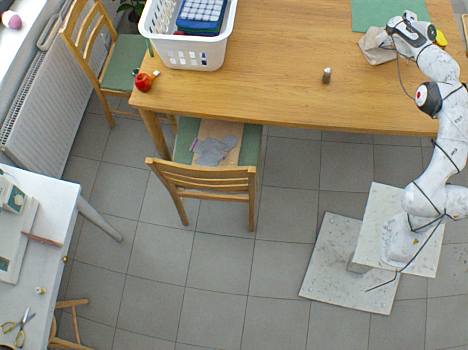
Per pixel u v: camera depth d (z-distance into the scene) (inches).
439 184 40.40
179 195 69.70
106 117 92.74
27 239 49.17
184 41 63.15
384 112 65.33
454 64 46.21
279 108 66.08
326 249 77.01
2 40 68.02
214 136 74.61
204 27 73.43
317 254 76.36
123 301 69.01
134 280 72.33
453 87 45.44
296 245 78.30
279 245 78.38
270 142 94.54
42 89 73.38
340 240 78.20
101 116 98.52
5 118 65.86
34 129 70.72
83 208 59.28
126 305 68.48
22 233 47.70
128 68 85.00
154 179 87.99
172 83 69.23
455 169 40.39
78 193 55.76
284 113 65.46
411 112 65.20
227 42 75.25
